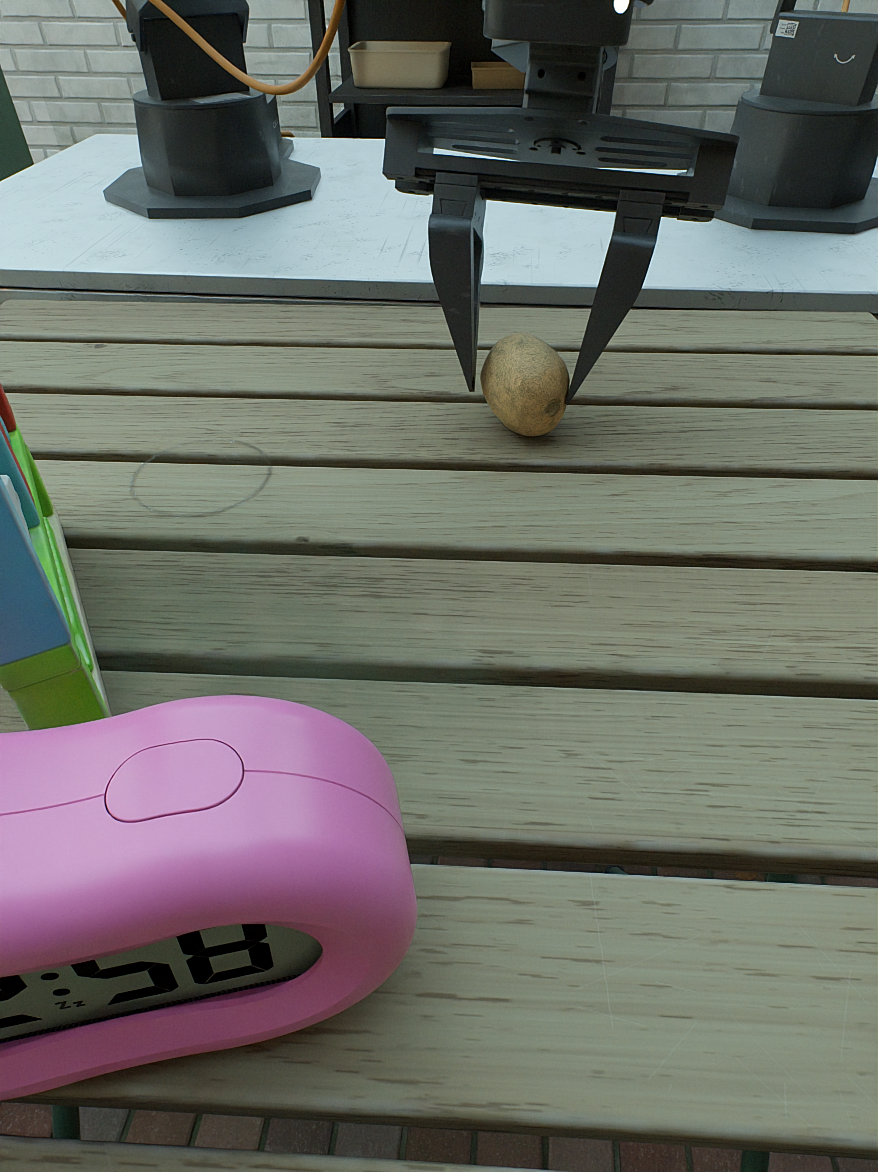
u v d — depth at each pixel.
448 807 0.222
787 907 0.199
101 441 0.378
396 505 0.336
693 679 0.263
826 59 0.624
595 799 0.223
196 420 0.394
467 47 1.975
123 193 0.712
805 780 0.228
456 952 0.191
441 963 0.189
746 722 0.244
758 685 0.263
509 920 0.197
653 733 0.241
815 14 0.617
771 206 0.664
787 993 0.183
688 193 0.313
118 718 0.145
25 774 0.135
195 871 0.121
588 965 0.188
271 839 0.127
